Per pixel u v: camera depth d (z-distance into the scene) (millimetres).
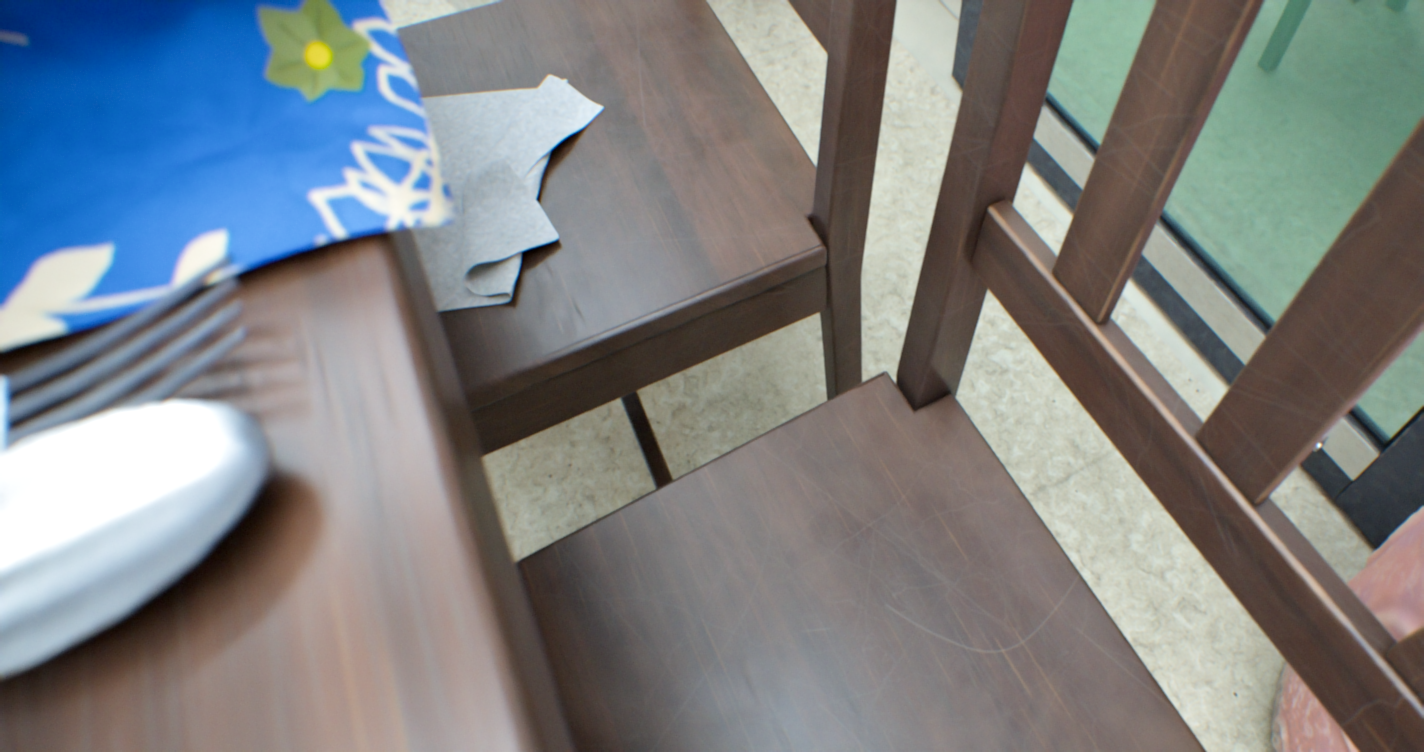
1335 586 304
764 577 456
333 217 161
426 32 716
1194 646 918
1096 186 339
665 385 1088
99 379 145
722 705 419
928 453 502
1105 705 424
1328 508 1017
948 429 512
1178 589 954
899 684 427
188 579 126
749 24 1529
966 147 391
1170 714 423
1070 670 433
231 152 172
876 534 472
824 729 414
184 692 117
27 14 163
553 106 656
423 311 169
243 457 131
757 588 453
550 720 130
